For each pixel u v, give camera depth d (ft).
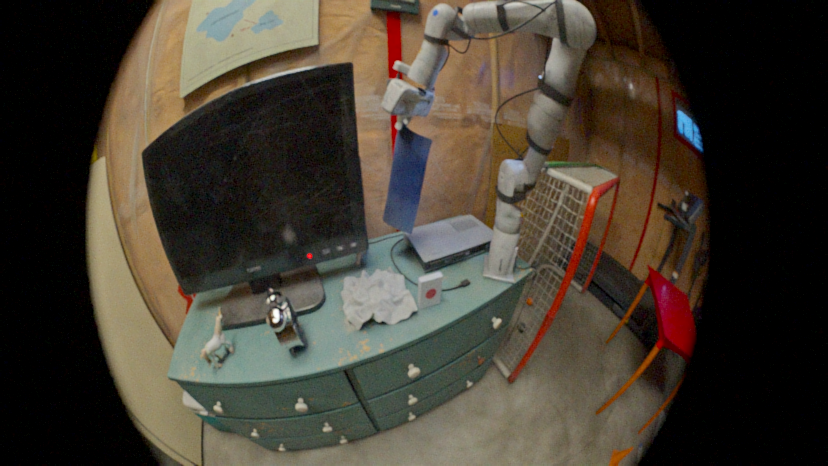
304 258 1.803
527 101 3.096
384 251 2.566
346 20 1.633
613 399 1.192
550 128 1.016
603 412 1.377
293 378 1.177
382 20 1.782
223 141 1.098
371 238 2.889
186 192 1.034
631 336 2.261
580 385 2.273
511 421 2.349
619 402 1.211
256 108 1.143
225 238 1.376
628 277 3.511
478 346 2.213
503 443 2.040
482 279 2.010
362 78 2.028
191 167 0.998
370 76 2.044
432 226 2.716
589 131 4.703
